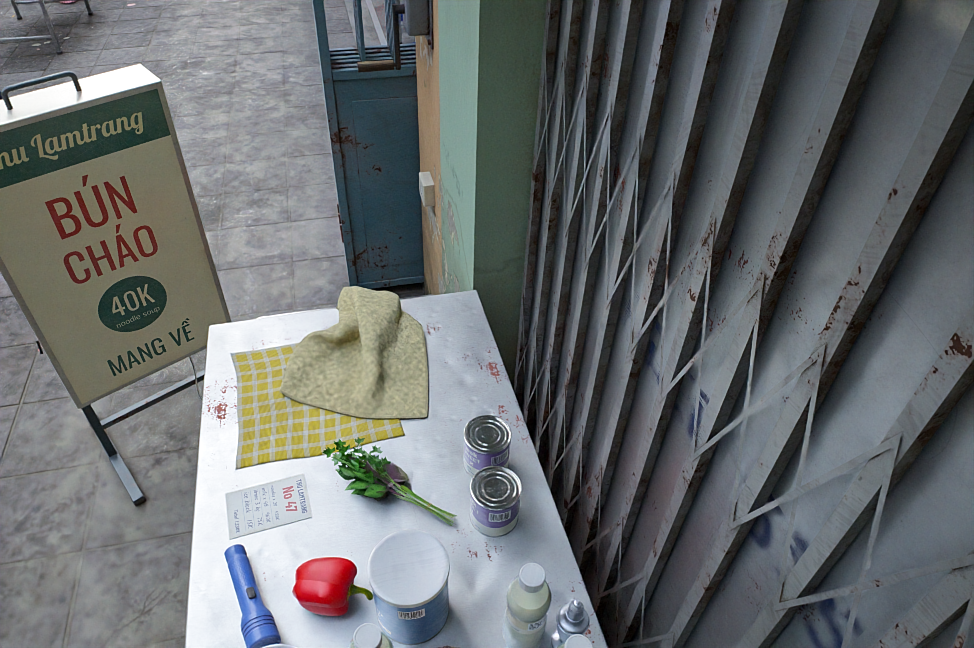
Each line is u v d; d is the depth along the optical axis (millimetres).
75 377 1695
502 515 979
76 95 1397
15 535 1797
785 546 701
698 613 954
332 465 1105
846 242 591
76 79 1397
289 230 2918
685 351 880
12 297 2533
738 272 764
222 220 2952
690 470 896
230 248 2803
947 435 511
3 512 1847
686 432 944
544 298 1486
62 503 1875
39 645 1583
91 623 1629
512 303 1676
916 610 533
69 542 1790
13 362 2276
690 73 802
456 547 1003
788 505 730
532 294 1630
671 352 904
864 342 586
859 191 567
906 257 528
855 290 556
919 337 526
